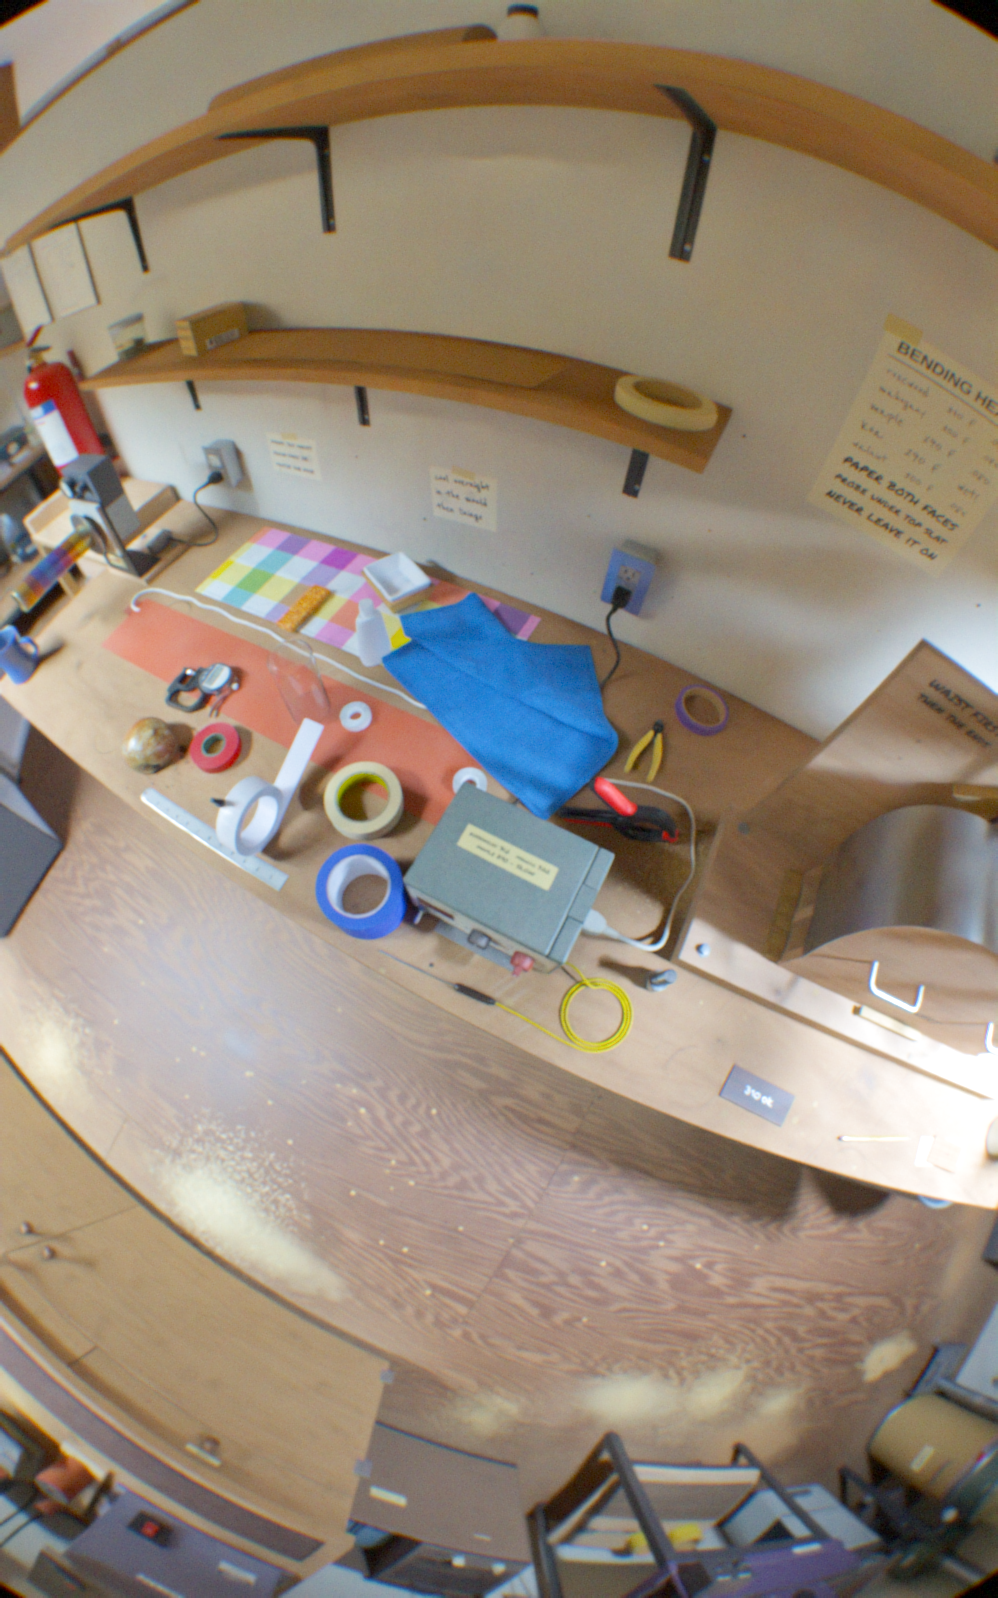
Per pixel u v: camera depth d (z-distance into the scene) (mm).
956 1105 571
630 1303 1076
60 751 1770
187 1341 633
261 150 284
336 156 301
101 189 208
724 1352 960
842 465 465
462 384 455
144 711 827
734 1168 1263
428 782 785
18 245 260
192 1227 1108
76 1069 1275
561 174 290
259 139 244
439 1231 1182
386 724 825
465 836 630
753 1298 1051
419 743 812
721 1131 586
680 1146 1301
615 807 683
